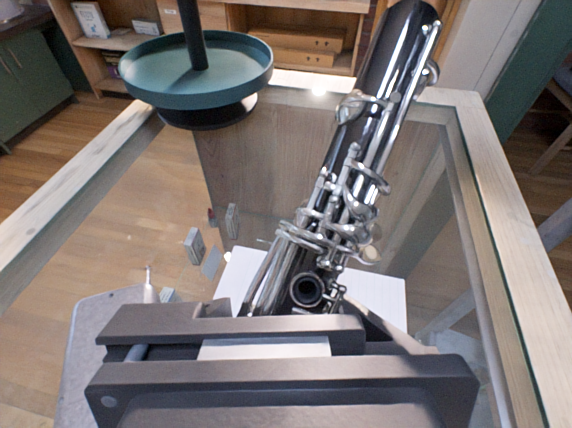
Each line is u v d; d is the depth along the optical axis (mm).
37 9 1937
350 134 141
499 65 583
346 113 142
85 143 1969
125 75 434
